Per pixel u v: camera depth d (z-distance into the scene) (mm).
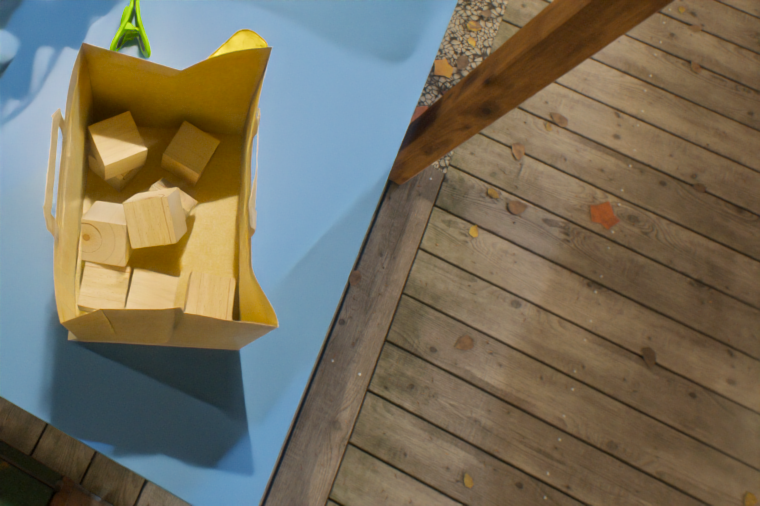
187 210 829
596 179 1827
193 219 910
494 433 1584
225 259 892
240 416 824
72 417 816
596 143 1875
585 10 1009
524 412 1605
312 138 961
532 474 1556
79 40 1003
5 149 937
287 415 826
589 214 1790
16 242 890
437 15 1043
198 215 913
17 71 981
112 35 1009
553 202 1798
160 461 802
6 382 827
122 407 822
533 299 1702
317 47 1015
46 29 1008
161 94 834
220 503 788
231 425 819
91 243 811
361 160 951
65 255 707
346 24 1031
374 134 966
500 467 1558
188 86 809
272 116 971
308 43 1016
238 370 843
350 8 1042
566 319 1692
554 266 1735
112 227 795
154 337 721
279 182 935
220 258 892
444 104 1451
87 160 912
